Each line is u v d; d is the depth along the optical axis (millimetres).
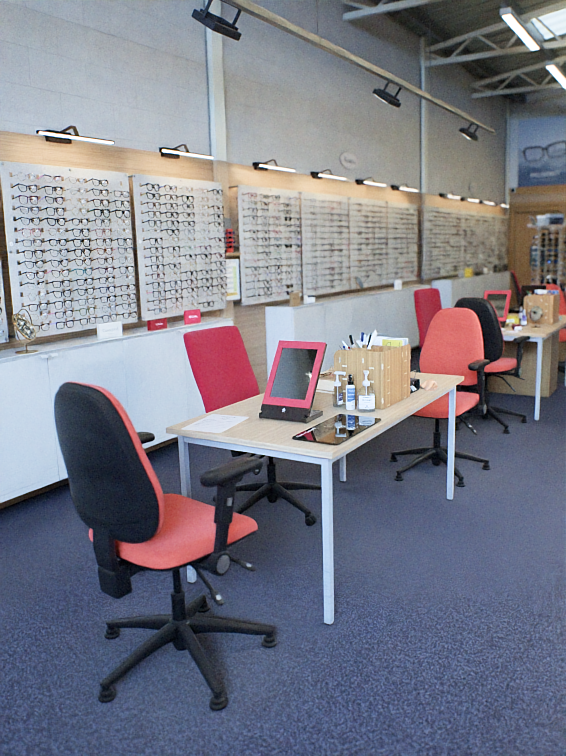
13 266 3739
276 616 2692
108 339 4169
